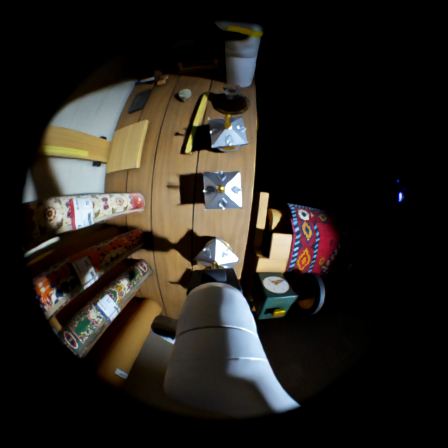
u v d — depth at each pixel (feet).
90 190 0.912
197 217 1.128
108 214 0.672
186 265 1.234
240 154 1.000
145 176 1.074
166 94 0.857
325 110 2.619
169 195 1.103
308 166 3.344
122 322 0.931
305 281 1.094
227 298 0.312
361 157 2.841
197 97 0.876
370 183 3.032
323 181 3.392
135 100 0.810
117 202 0.744
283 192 3.589
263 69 2.035
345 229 1.263
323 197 3.506
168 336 0.303
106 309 0.492
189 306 0.291
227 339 0.168
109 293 0.618
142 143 0.972
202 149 1.005
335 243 1.192
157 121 0.947
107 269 0.612
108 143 0.903
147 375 0.433
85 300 0.466
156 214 1.145
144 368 0.535
